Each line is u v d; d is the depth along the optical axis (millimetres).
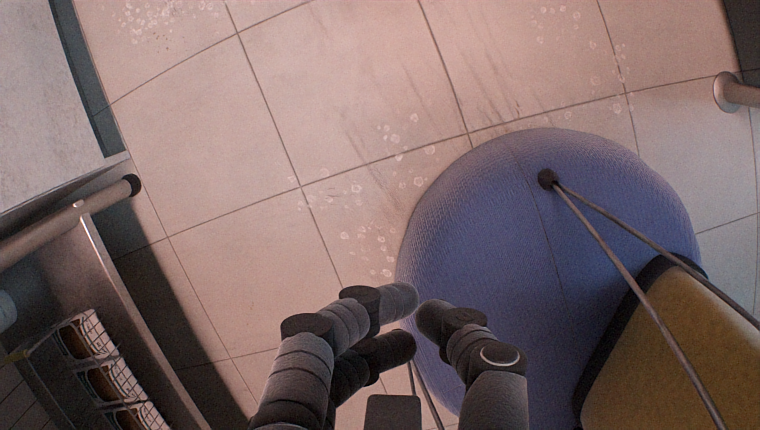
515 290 626
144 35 713
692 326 437
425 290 652
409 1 636
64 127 628
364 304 227
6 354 972
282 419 144
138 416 820
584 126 673
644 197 535
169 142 798
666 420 423
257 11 675
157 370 781
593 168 542
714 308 421
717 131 613
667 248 557
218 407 1064
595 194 548
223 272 898
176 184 833
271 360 973
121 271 940
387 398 118
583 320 628
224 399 1048
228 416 1071
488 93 682
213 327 962
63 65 635
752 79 547
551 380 681
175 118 777
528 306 633
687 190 676
